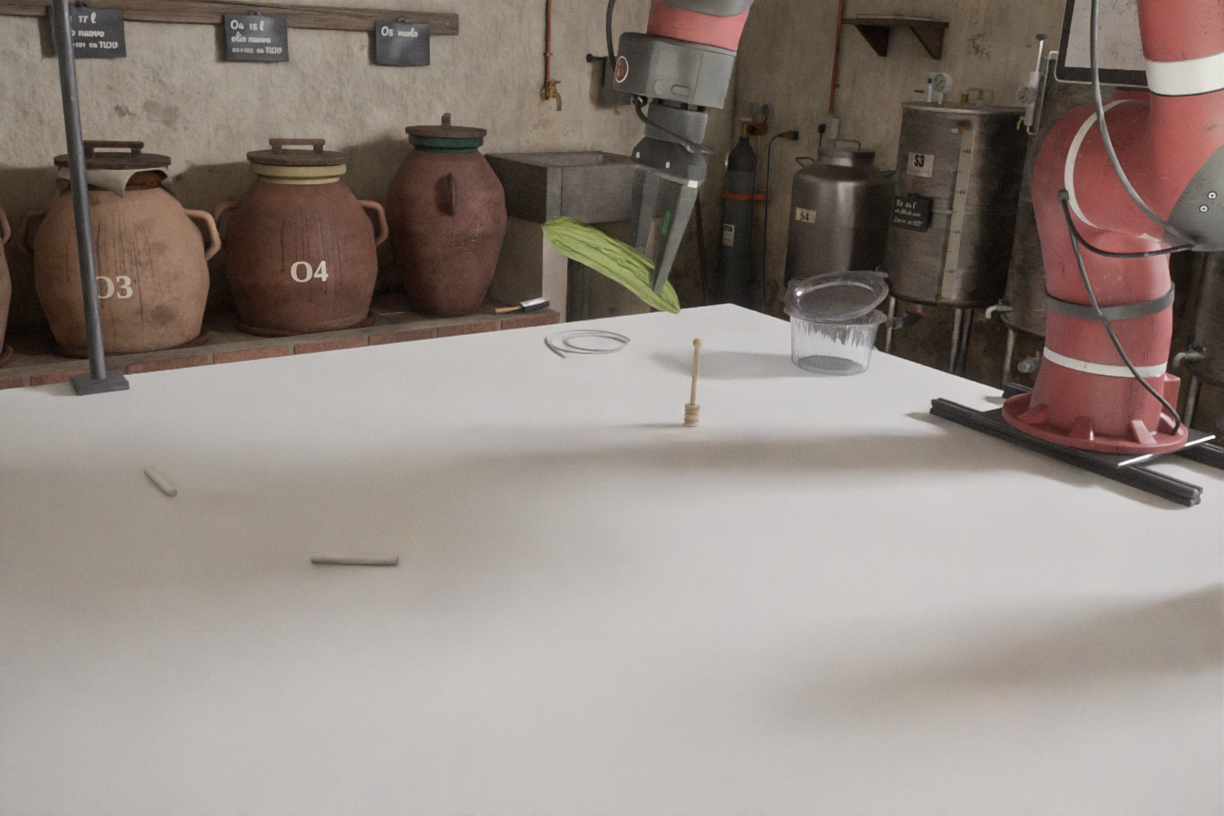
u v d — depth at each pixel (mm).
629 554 1030
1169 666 880
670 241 1039
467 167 4146
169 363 3464
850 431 1391
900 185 4030
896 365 1695
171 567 966
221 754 722
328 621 890
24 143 3734
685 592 964
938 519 1139
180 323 3641
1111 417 1296
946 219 3910
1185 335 3812
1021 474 1273
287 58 4110
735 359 1688
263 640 858
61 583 930
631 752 743
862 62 4769
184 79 3970
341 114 4334
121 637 853
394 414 1377
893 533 1101
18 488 1113
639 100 1044
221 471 1178
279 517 1074
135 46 3850
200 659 829
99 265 3436
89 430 1277
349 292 3920
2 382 3203
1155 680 859
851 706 807
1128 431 1298
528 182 4481
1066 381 1316
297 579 955
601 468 1234
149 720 754
